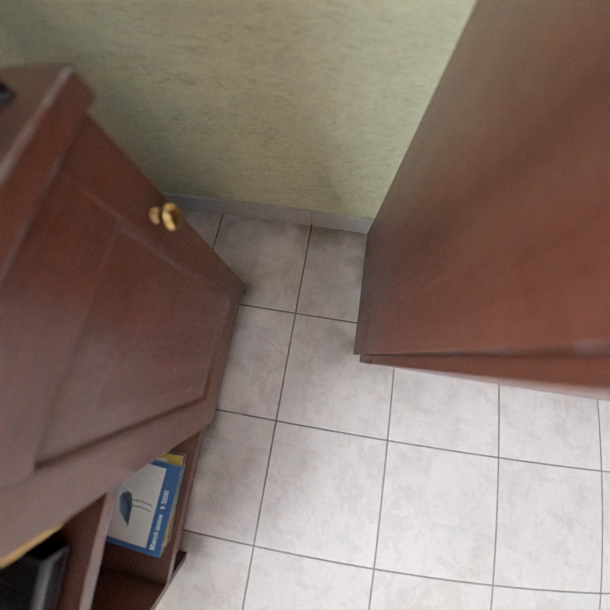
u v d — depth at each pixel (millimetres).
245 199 671
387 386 620
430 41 274
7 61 324
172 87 382
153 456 325
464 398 609
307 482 569
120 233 226
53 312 170
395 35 275
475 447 581
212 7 273
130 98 410
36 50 337
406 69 308
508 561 519
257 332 659
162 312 302
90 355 212
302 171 531
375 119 386
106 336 225
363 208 625
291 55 315
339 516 550
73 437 205
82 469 212
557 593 498
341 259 707
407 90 334
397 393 615
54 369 176
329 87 349
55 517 189
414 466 574
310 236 726
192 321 382
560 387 104
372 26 270
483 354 159
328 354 642
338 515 551
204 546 538
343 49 299
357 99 359
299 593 513
